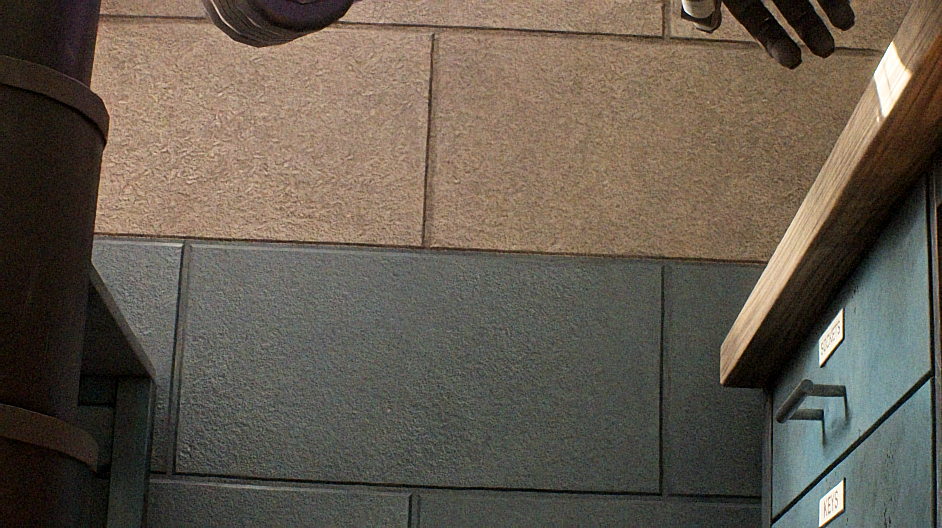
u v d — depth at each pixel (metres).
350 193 1.929
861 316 1.371
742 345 1.684
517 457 1.848
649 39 1.983
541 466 1.845
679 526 1.827
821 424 1.505
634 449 1.850
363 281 1.901
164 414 1.858
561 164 1.940
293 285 1.899
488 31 1.985
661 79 1.970
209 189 1.930
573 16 1.991
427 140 1.947
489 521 1.828
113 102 1.959
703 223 1.922
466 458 1.847
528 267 1.906
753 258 1.911
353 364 1.875
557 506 1.833
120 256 1.907
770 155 1.945
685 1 1.617
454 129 1.951
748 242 1.916
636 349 1.881
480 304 1.894
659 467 1.845
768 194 1.932
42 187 0.914
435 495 1.836
